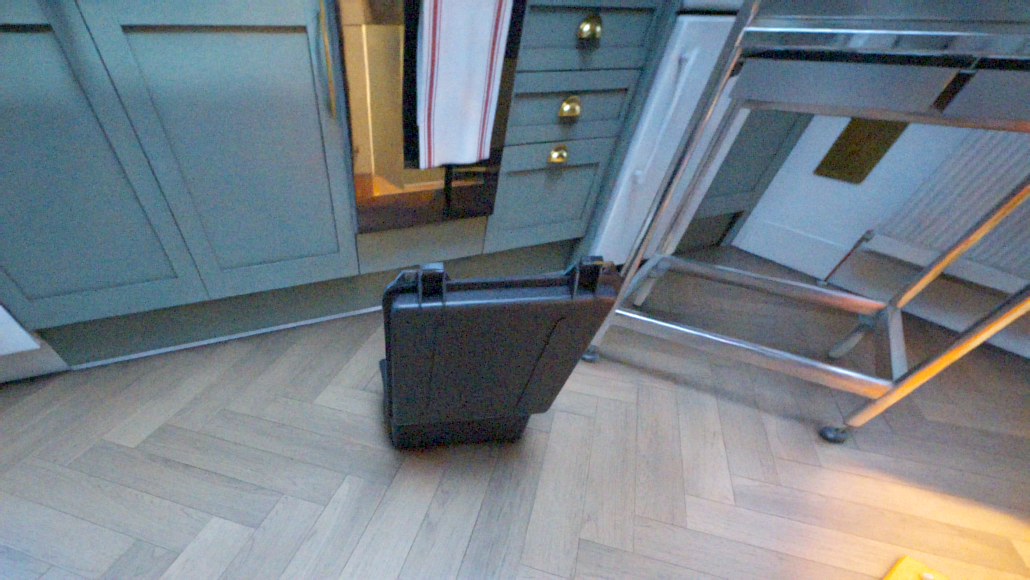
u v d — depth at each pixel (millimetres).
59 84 745
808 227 1638
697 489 910
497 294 558
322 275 1221
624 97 1177
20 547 794
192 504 868
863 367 1238
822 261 1630
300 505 869
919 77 611
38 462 943
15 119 756
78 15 693
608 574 769
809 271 1677
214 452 971
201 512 854
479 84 941
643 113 1204
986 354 1294
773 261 1774
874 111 925
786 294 1240
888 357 970
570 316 594
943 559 798
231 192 976
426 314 556
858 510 876
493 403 791
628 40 1066
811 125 1526
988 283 1256
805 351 1295
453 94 937
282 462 952
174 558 782
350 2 788
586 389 1150
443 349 623
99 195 885
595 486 913
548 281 561
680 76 1137
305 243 1135
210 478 917
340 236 1153
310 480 916
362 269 1257
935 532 840
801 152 1577
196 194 952
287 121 916
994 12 567
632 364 1236
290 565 775
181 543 804
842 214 1539
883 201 1436
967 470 958
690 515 862
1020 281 1204
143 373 1179
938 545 819
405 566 776
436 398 745
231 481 911
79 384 1141
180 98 821
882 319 1112
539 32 976
